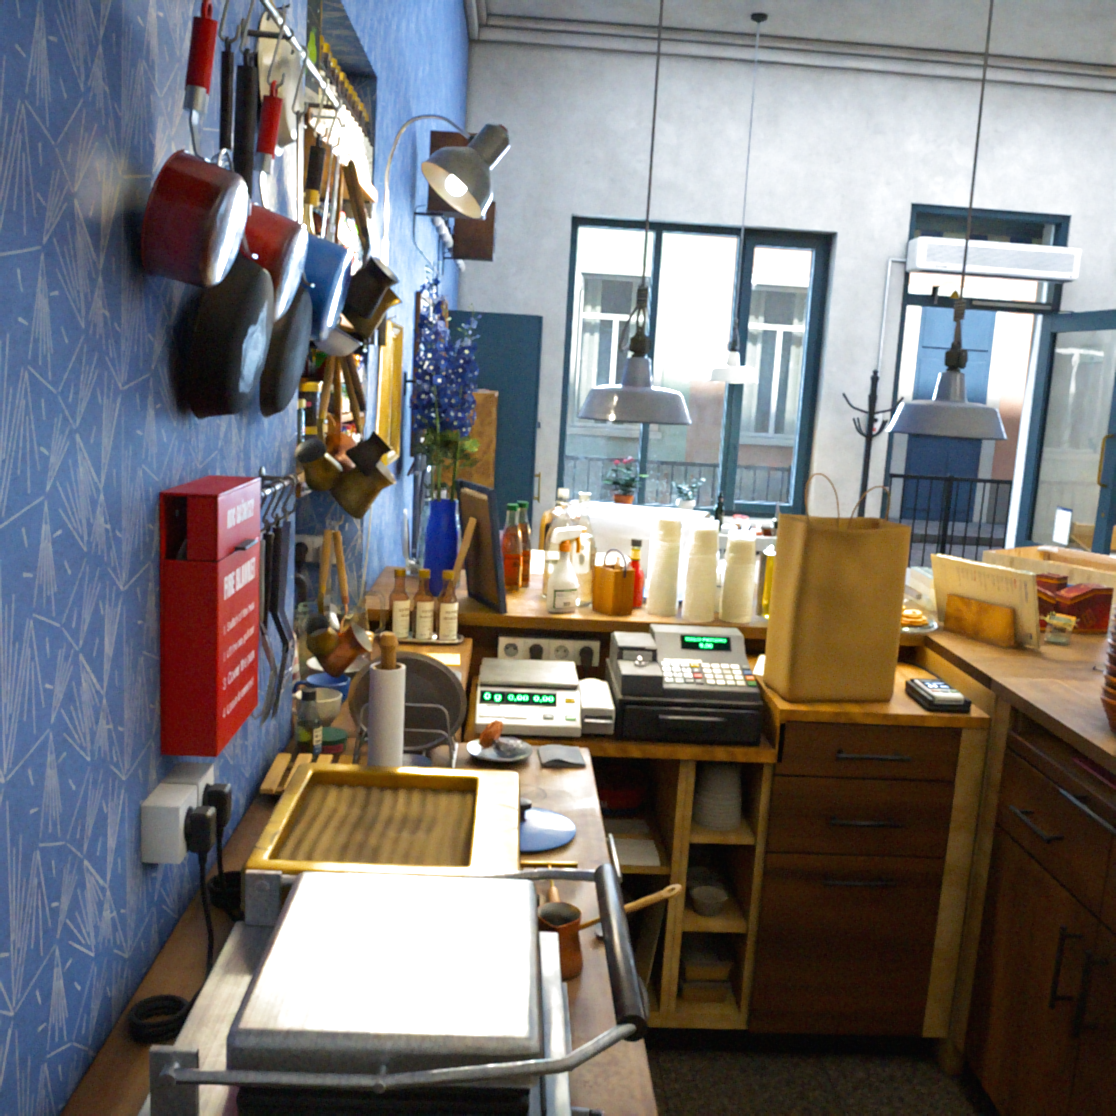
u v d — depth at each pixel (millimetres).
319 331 1675
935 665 2803
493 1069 853
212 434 1385
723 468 6896
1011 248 6405
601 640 2917
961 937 2556
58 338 903
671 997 2561
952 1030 2584
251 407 1582
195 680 1222
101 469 1015
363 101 2684
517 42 6267
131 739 1135
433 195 3652
